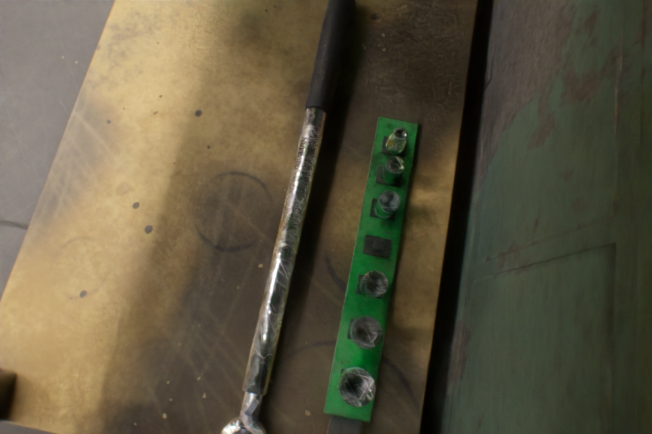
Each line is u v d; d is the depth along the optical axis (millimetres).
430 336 379
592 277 211
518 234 308
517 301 286
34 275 388
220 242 398
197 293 386
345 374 333
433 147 423
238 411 363
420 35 454
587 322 208
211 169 415
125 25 453
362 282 353
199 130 425
